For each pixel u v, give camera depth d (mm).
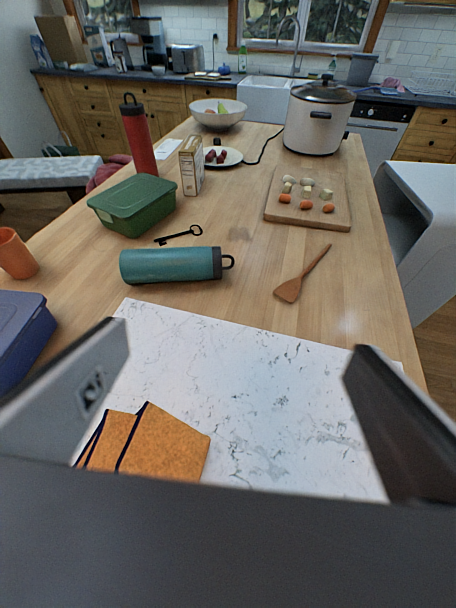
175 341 431
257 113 2079
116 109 2377
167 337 435
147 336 436
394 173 1045
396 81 1920
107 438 326
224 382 385
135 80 2126
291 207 690
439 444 51
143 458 310
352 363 90
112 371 87
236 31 2161
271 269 556
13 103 2214
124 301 486
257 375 394
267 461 319
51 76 2290
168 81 2070
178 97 2169
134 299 490
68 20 2125
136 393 371
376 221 694
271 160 958
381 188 1215
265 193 784
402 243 1157
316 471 313
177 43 2306
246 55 2177
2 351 332
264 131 1187
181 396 370
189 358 410
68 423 64
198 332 443
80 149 2832
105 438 326
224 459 319
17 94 2228
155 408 347
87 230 637
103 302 484
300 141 954
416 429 57
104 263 557
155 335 437
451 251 890
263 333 445
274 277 539
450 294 1086
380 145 2044
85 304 480
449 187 928
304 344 432
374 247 616
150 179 670
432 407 60
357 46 2060
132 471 301
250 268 556
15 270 495
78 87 2314
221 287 517
